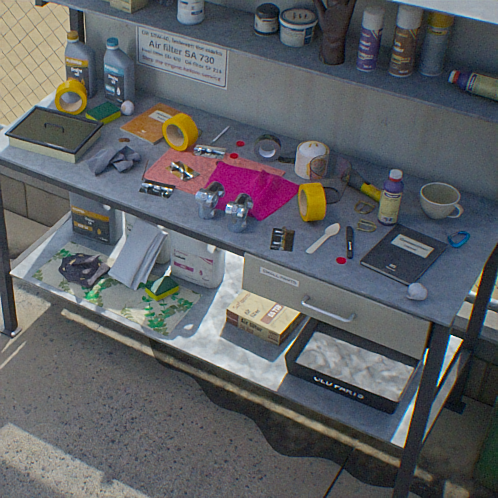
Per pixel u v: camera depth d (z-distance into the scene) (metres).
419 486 3.188
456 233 2.836
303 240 2.841
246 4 3.074
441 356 2.637
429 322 2.582
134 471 3.283
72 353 3.723
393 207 2.826
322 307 2.772
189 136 3.155
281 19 2.872
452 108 2.599
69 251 3.723
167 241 3.585
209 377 3.598
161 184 3.075
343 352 3.250
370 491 3.181
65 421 3.465
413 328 2.622
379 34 2.698
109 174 3.139
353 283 2.688
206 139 3.272
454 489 3.173
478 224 2.863
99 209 3.651
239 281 3.552
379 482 3.207
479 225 2.859
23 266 3.669
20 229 4.326
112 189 3.075
